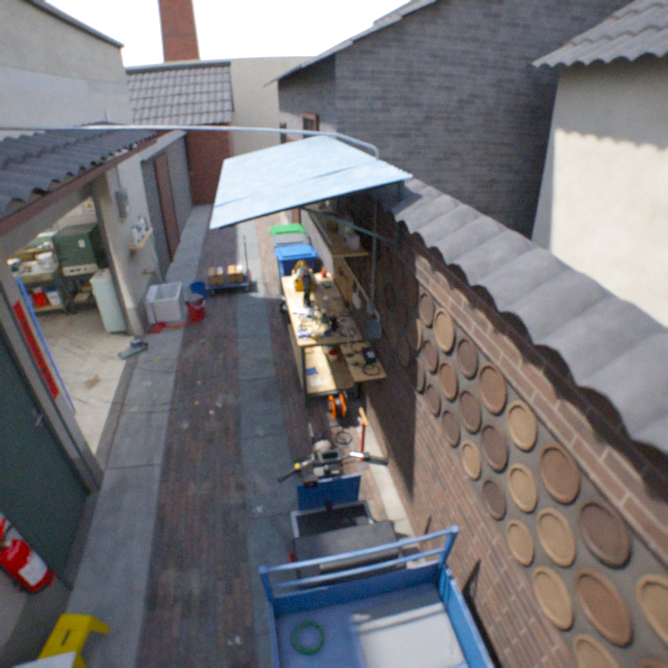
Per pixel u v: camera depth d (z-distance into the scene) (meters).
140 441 3.670
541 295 1.260
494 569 1.699
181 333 5.377
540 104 4.065
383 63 3.590
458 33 3.551
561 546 1.257
